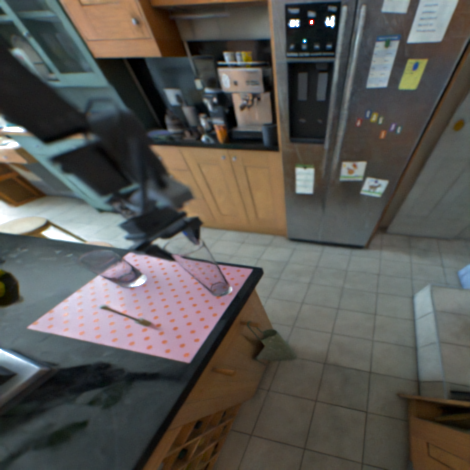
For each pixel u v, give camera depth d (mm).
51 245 603
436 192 1646
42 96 156
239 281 498
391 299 1561
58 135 205
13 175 2499
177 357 372
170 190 189
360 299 1563
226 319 427
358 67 850
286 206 1608
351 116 1005
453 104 1226
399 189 1779
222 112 1356
